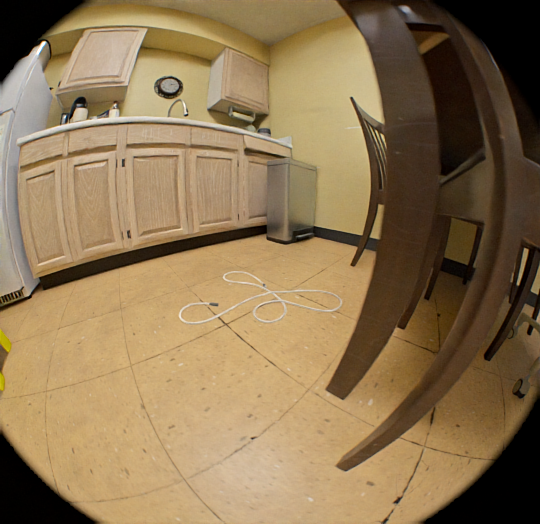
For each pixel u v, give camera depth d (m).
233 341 0.439
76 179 0.516
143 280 0.747
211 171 1.067
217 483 0.106
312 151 1.380
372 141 0.694
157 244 0.975
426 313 0.463
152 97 0.968
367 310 0.201
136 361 0.327
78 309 0.455
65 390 0.157
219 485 0.103
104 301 0.543
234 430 0.211
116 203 0.721
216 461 0.147
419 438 0.108
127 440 0.135
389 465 0.088
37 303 0.387
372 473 0.088
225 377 0.328
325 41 0.729
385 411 0.202
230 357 0.386
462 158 0.395
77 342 0.312
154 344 0.395
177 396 0.265
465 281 0.582
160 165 0.830
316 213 1.543
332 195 1.377
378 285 0.184
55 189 0.433
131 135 0.645
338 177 1.287
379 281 0.183
